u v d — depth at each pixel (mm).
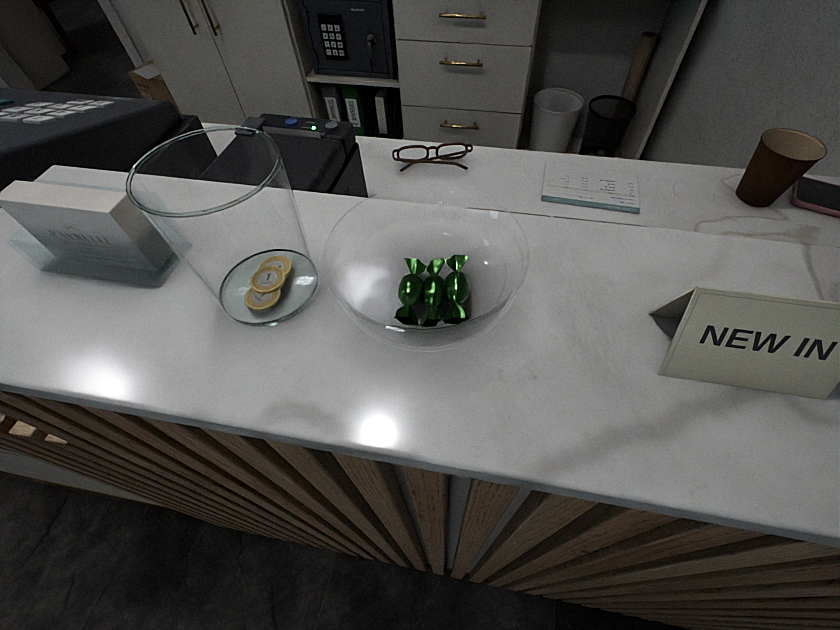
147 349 260
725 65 1284
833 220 603
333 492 364
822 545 220
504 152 722
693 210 622
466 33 1518
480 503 290
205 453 328
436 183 674
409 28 1540
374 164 709
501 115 1740
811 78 902
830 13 872
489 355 252
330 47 1689
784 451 214
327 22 1615
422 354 253
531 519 302
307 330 266
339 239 315
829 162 820
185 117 623
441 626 1041
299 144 510
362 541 689
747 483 205
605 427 224
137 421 293
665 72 1576
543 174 683
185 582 1109
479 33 1510
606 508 270
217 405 236
